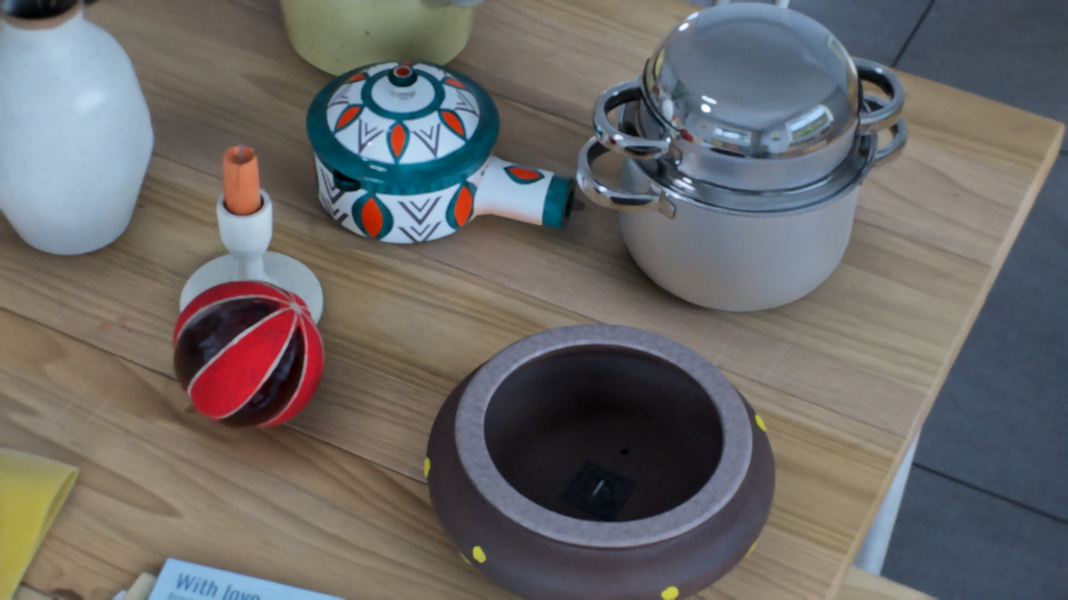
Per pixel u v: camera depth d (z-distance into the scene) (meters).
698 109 1.326
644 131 1.379
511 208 1.459
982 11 2.937
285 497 1.301
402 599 1.249
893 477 1.360
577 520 1.197
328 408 1.354
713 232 1.362
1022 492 2.314
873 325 1.427
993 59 2.861
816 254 1.392
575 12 1.662
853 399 1.377
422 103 1.434
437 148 1.422
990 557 2.248
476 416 1.250
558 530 1.191
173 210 1.482
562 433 1.320
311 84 1.586
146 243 1.457
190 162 1.518
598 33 1.644
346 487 1.308
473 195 1.455
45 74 1.340
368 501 1.301
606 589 1.192
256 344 1.276
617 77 1.606
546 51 1.625
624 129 1.393
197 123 1.549
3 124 1.351
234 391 1.276
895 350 1.411
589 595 1.193
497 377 1.273
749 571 1.273
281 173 1.514
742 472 1.227
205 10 1.646
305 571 1.261
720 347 1.406
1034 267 2.571
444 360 1.388
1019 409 2.402
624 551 1.197
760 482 1.246
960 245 1.486
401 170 1.417
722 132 1.321
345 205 1.445
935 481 2.321
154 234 1.464
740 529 1.222
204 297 1.302
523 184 1.454
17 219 1.411
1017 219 1.511
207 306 1.295
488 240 1.472
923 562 2.240
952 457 2.347
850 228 1.426
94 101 1.354
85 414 1.343
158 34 1.622
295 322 1.296
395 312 1.418
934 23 2.913
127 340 1.391
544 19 1.654
